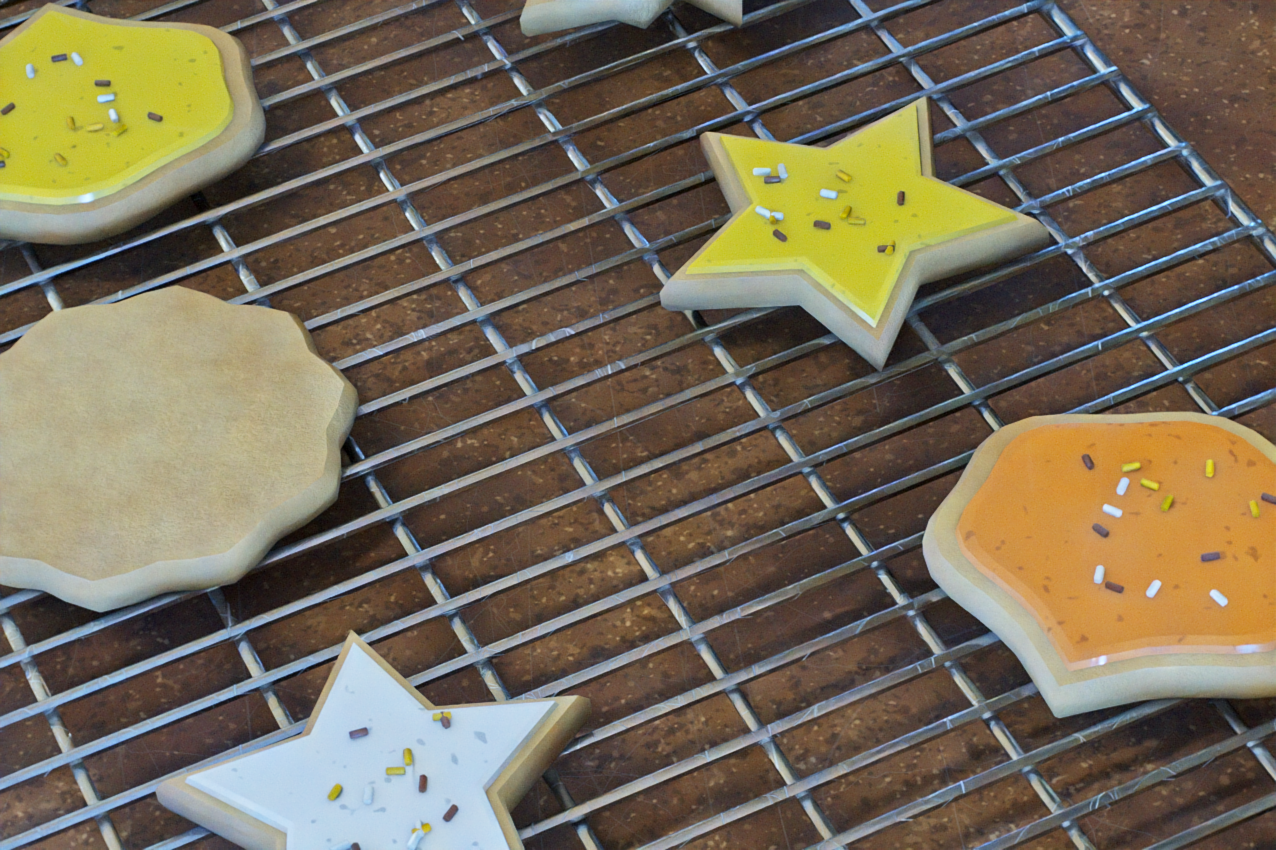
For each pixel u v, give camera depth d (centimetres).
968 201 66.3
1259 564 59.6
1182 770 57.9
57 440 64.3
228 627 61.8
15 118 70.4
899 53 70.8
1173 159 68.2
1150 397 66.2
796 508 65.1
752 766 61.0
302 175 72.6
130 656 63.9
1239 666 58.3
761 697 62.0
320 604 62.1
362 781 58.0
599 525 65.2
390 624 61.5
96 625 62.1
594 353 68.3
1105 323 67.7
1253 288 65.5
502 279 70.0
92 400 64.9
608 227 70.7
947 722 58.9
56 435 64.4
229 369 65.2
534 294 67.0
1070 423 62.2
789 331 68.3
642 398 67.4
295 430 63.9
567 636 63.4
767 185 67.1
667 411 64.7
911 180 66.9
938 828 59.7
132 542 62.4
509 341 68.7
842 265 65.4
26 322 70.3
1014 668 62.0
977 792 60.2
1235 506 60.5
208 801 58.2
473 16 73.2
